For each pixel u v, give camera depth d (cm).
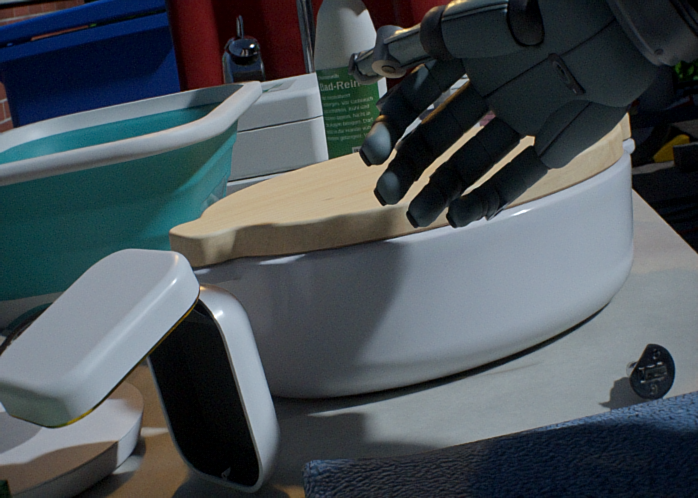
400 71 57.5
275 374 64.2
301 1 169.2
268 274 62.5
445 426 58.6
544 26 51.4
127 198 88.7
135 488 57.7
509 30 52.0
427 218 54.2
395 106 56.4
